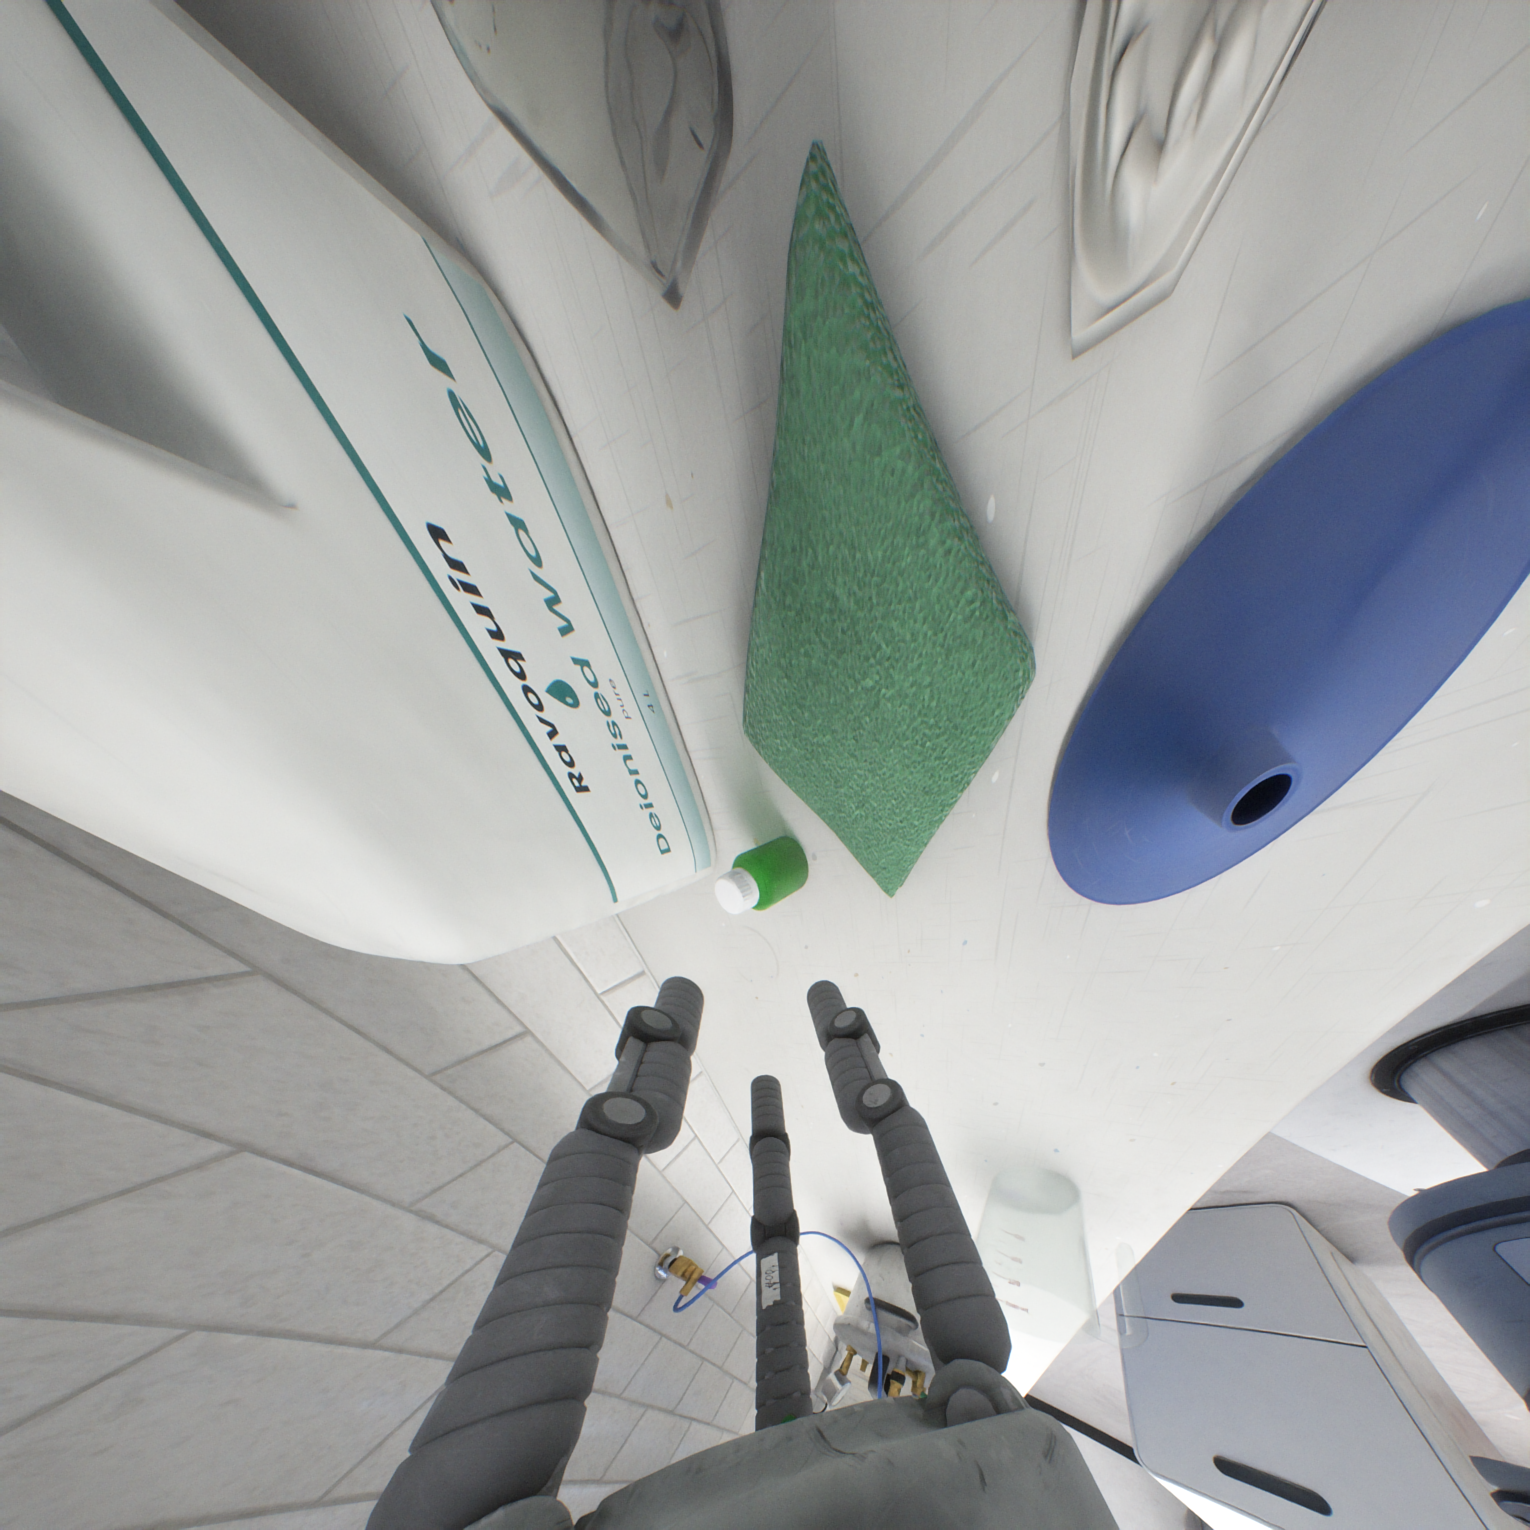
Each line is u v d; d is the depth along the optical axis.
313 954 0.272
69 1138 0.239
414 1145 0.316
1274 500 0.158
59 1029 0.233
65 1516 0.269
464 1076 0.331
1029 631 0.192
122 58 0.153
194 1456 0.289
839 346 0.165
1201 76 0.136
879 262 0.172
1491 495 0.148
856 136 0.166
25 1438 0.255
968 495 0.182
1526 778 0.186
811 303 0.164
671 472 0.213
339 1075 0.285
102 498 0.141
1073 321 0.157
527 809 0.203
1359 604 0.145
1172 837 0.173
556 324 0.210
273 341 0.161
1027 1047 0.324
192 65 0.162
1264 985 0.243
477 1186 0.351
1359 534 0.147
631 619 0.240
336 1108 0.287
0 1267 0.238
